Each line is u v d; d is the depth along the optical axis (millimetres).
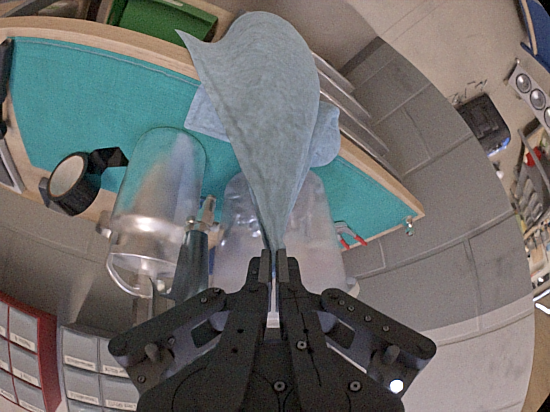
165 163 201
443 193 454
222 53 211
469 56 653
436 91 493
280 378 53
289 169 153
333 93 524
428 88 522
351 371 52
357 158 290
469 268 342
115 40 127
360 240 553
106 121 206
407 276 491
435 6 486
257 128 157
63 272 360
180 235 191
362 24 713
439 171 474
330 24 742
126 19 517
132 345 58
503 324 204
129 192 178
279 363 58
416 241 497
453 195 426
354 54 873
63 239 390
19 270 270
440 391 259
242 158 145
